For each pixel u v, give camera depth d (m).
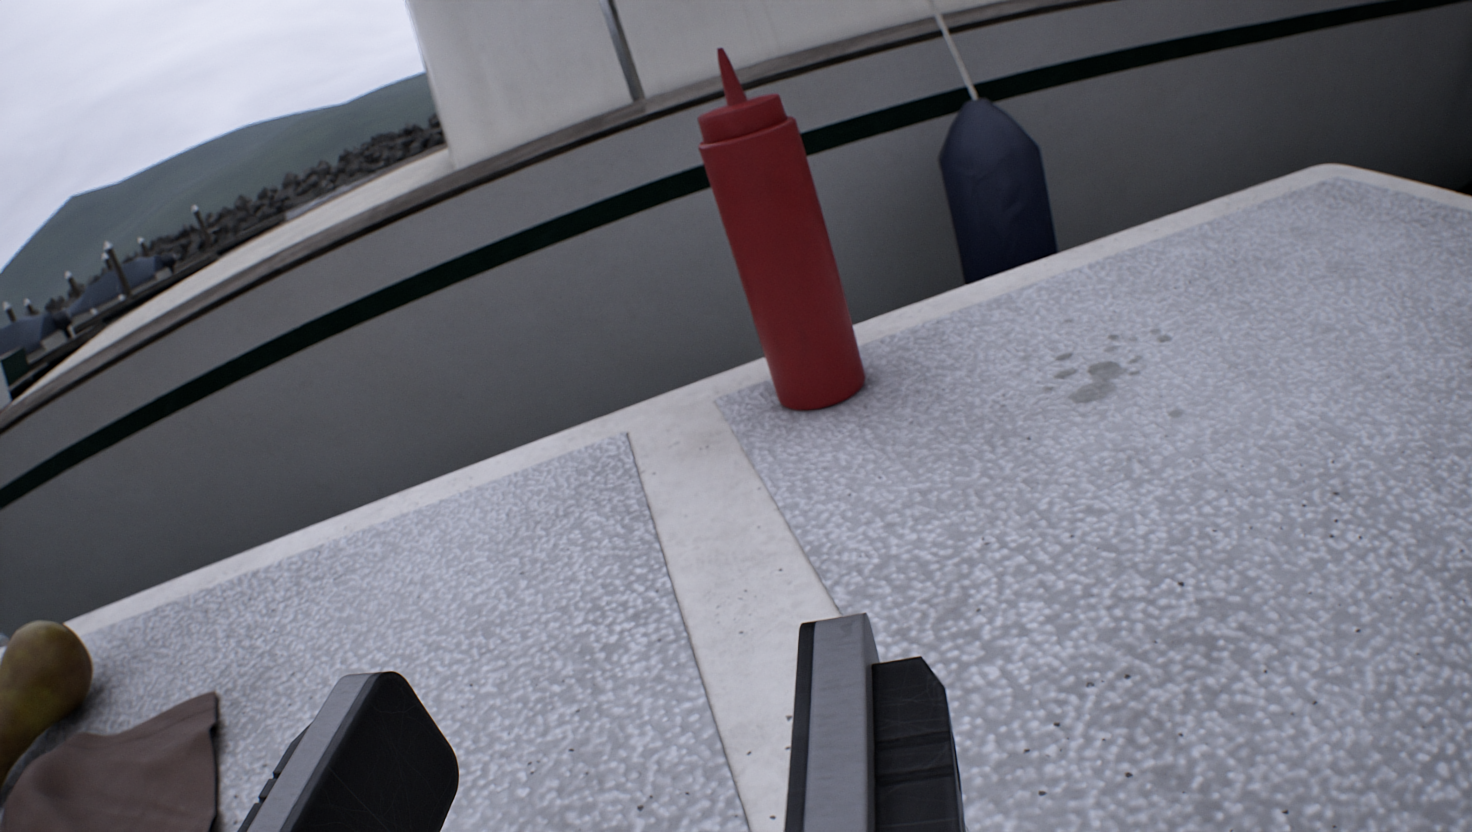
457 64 1.780
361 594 0.454
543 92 1.806
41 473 1.578
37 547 1.709
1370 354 0.351
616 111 1.462
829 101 1.507
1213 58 1.611
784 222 0.440
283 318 1.521
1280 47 1.626
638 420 0.555
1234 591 0.262
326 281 1.498
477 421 1.818
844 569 0.351
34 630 0.398
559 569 0.418
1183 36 1.556
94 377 1.476
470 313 1.627
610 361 1.798
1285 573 0.259
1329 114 1.827
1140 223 1.922
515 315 1.657
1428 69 1.809
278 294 1.486
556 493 0.494
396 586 0.450
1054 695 0.255
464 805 0.288
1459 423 0.281
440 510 0.521
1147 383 0.402
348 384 1.660
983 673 0.275
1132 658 0.256
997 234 1.435
